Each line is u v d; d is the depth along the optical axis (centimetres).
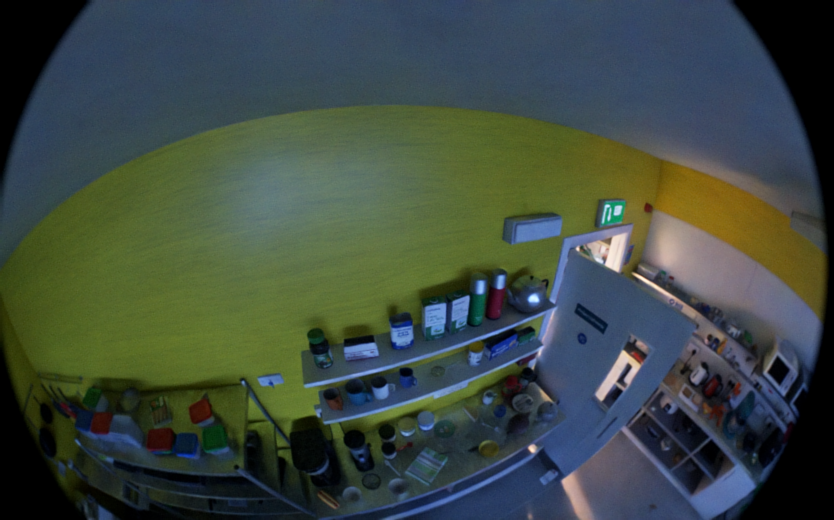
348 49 24.6
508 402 164.5
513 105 69.0
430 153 90.0
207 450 60.1
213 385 95.3
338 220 88.7
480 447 132.0
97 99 7.8
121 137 23.6
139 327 69.9
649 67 14.8
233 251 78.4
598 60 19.5
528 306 120.1
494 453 127.4
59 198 24.4
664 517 61.8
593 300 129.9
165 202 61.0
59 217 32.1
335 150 78.2
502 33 19.2
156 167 54.7
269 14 12.1
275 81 32.2
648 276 187.6
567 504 131.3
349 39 21.4
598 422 123.6
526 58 25.9
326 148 76.8
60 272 38.0
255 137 66.5
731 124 13.0
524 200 114.6
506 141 98.2
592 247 486.9
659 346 86.7
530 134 100.7
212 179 66.0
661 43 8.8
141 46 6.6
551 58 23.7
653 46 10.2
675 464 103.9
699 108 16.8
